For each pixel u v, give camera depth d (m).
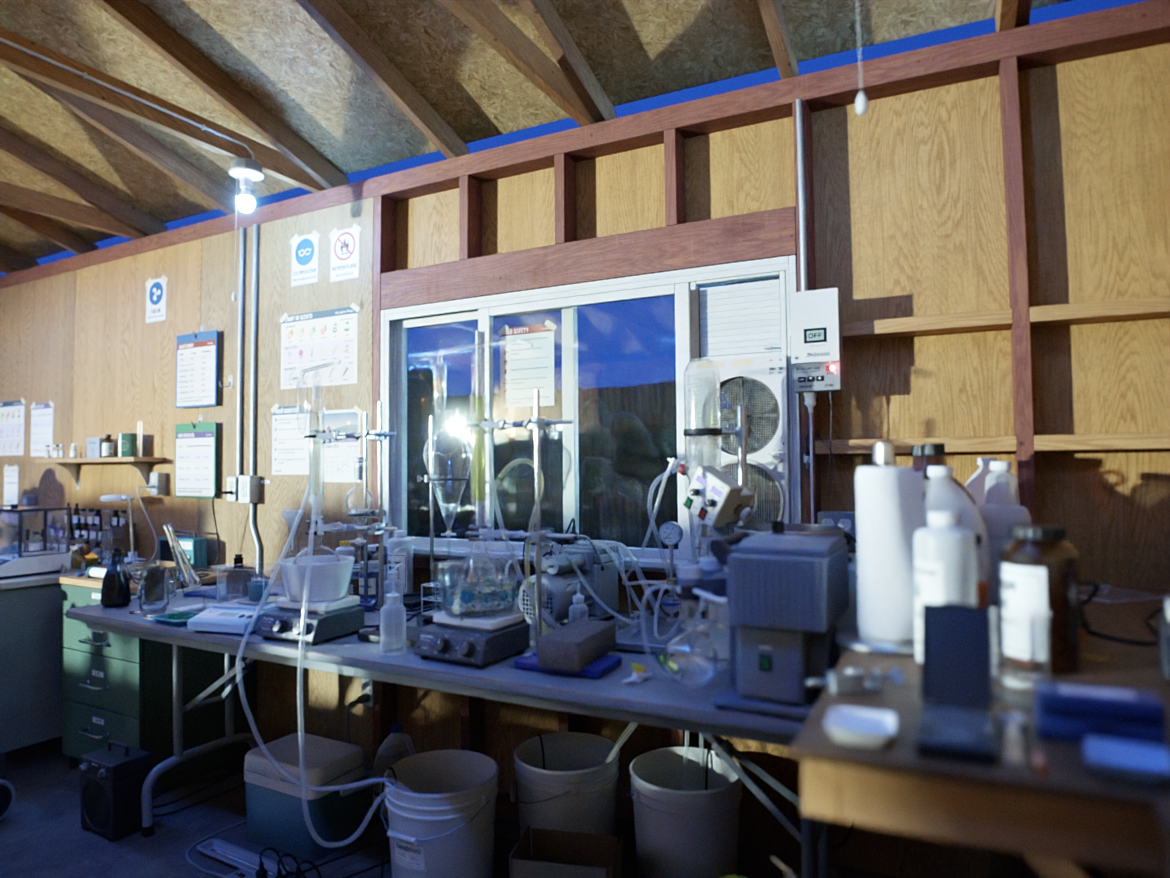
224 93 2.480
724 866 1.845
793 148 2.160
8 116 2.828
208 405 3.141
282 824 2.197
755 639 1.306
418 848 1.812
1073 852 0.656
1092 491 1.799
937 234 1.977
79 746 2.720
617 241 2.313
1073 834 0.657
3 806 2.366
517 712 2.533
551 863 1.693
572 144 2.396
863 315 2.059
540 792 1.955
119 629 2.198
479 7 1.809
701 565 1.508
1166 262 1.740
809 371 1.969
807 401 1.990
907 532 1.166
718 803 1.825
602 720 2.387
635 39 2.161
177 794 2.593
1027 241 1.879
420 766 2.068
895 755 0.737
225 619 1.949
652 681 1.498
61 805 2.485
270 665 2.965
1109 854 0.644
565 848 1.848
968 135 1.947
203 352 3.166
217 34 2.314
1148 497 1.746
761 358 2.074
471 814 1.844
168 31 2.294
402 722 2.760
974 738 0.736
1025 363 1.798
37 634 2.794
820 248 2.118
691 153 2.304
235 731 2.900
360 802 2.309
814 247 2.112
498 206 2.628
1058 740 0.760
